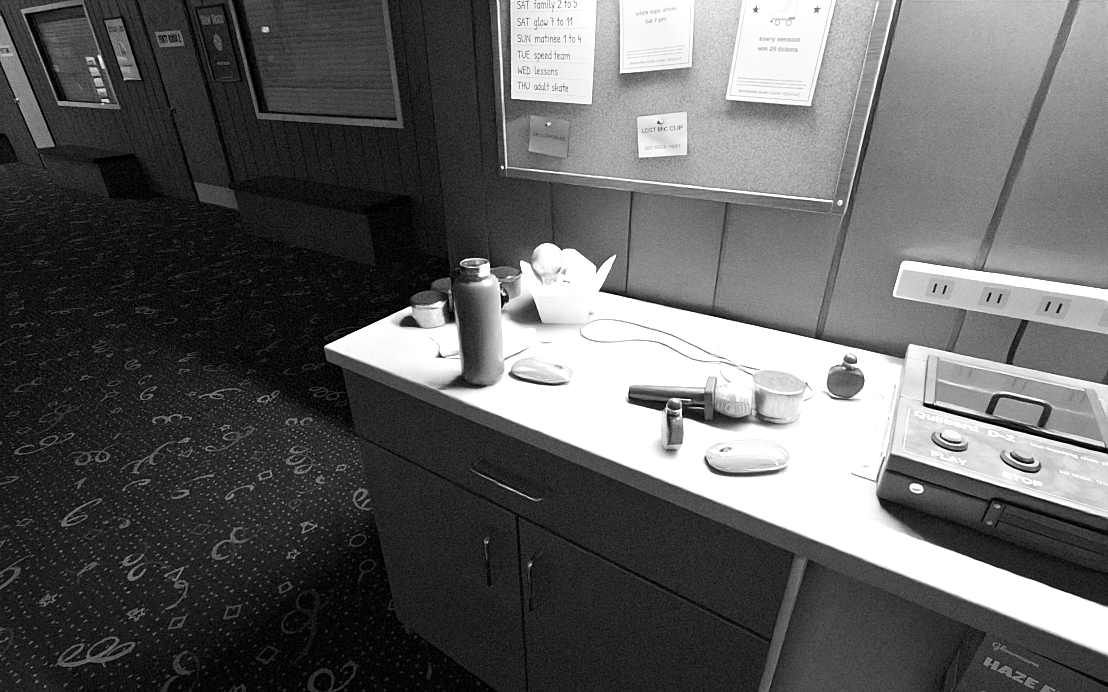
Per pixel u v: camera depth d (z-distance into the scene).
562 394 0.886
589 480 0.811
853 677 0.873
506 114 1.221
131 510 1.921
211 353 2.959
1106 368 0.834
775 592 0.699
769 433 0.785
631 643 0.911
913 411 0.698
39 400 2.570
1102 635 0.506
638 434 0.789
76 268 4.257
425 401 0.969
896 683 0.863
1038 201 0.802
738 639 0.768
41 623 1.536
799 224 0.996
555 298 1.089
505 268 1.272
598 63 1.059
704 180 1.034
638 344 1.036
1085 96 0.734
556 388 0.903
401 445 1.075
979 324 0.902
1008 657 0.700
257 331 3.193
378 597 1.591
